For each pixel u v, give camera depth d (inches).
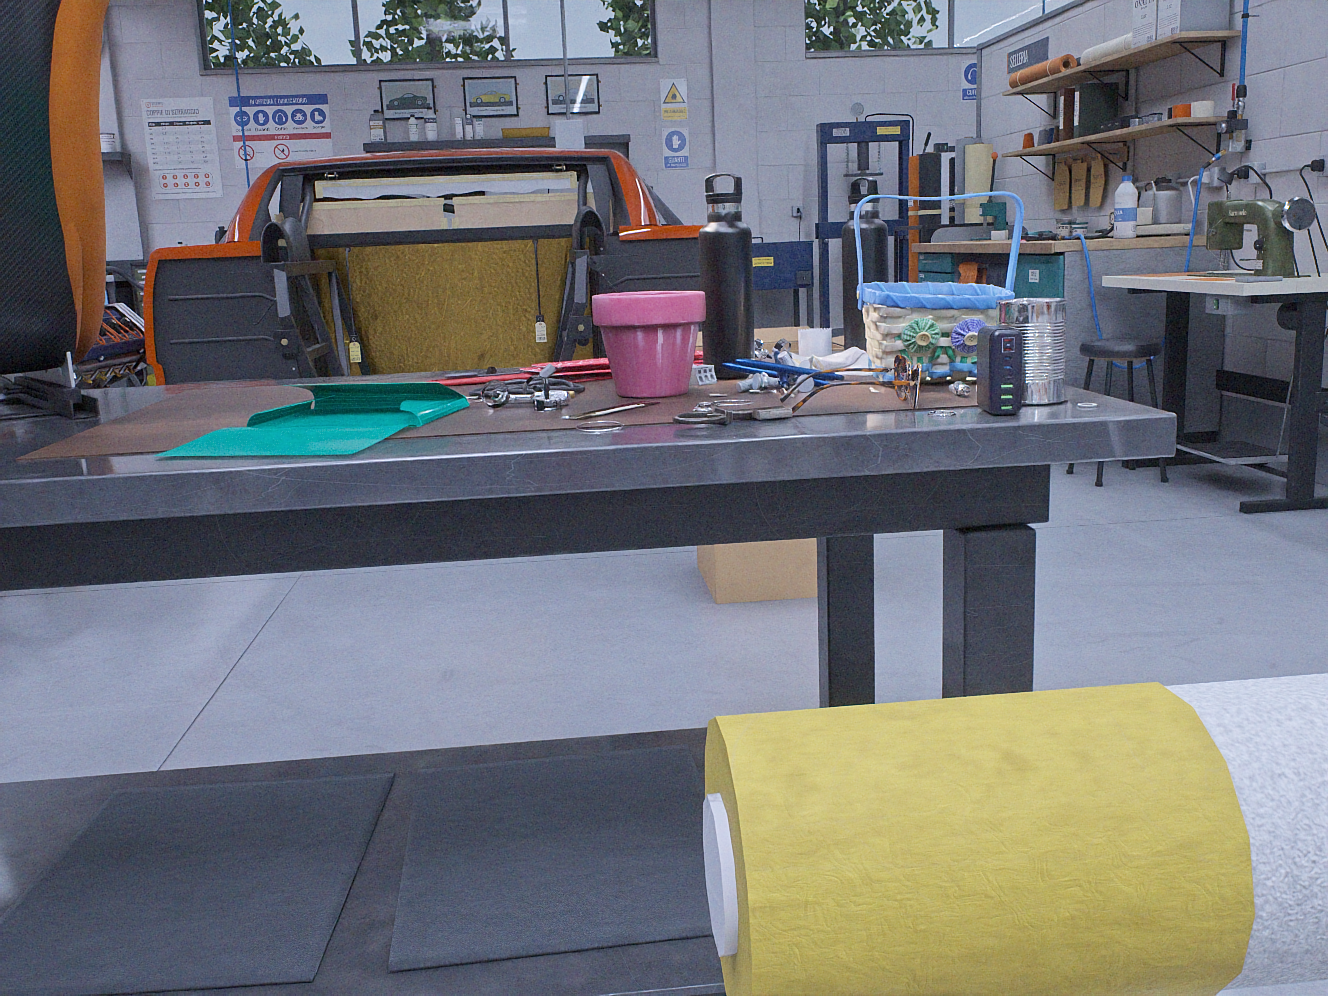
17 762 95.61
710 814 7.49
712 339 65.53
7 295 59.76
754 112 358.01
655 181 361.32
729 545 128.32
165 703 107.09
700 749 79.12
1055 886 6.77
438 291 177.00
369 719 101.40
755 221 364.29
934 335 57.91
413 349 179.58
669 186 362.03
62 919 61.33
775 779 6.95
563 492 46.61
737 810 6.83
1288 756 7.15
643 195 166.29
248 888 63.71
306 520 48.74
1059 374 52.17
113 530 48.04
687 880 62.47
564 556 152.15
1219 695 7.65
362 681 110.53
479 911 60.42
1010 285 59.84
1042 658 109.05
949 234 264.35
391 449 47.78
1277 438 184.52
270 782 76.26
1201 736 7.23
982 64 295.41
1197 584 129.26
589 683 107.60
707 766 8.21
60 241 60.22
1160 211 199.43
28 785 77.95
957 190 291.36
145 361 171.54
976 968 6.81
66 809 74.26
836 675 79.64
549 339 181.24
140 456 48.68
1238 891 6.87
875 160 366.70
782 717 7.52
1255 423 190.05
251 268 155.70
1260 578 130.46
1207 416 199.03
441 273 176.15
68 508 44.81
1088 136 219.44
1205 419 199.10
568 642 118.99
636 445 46.56
